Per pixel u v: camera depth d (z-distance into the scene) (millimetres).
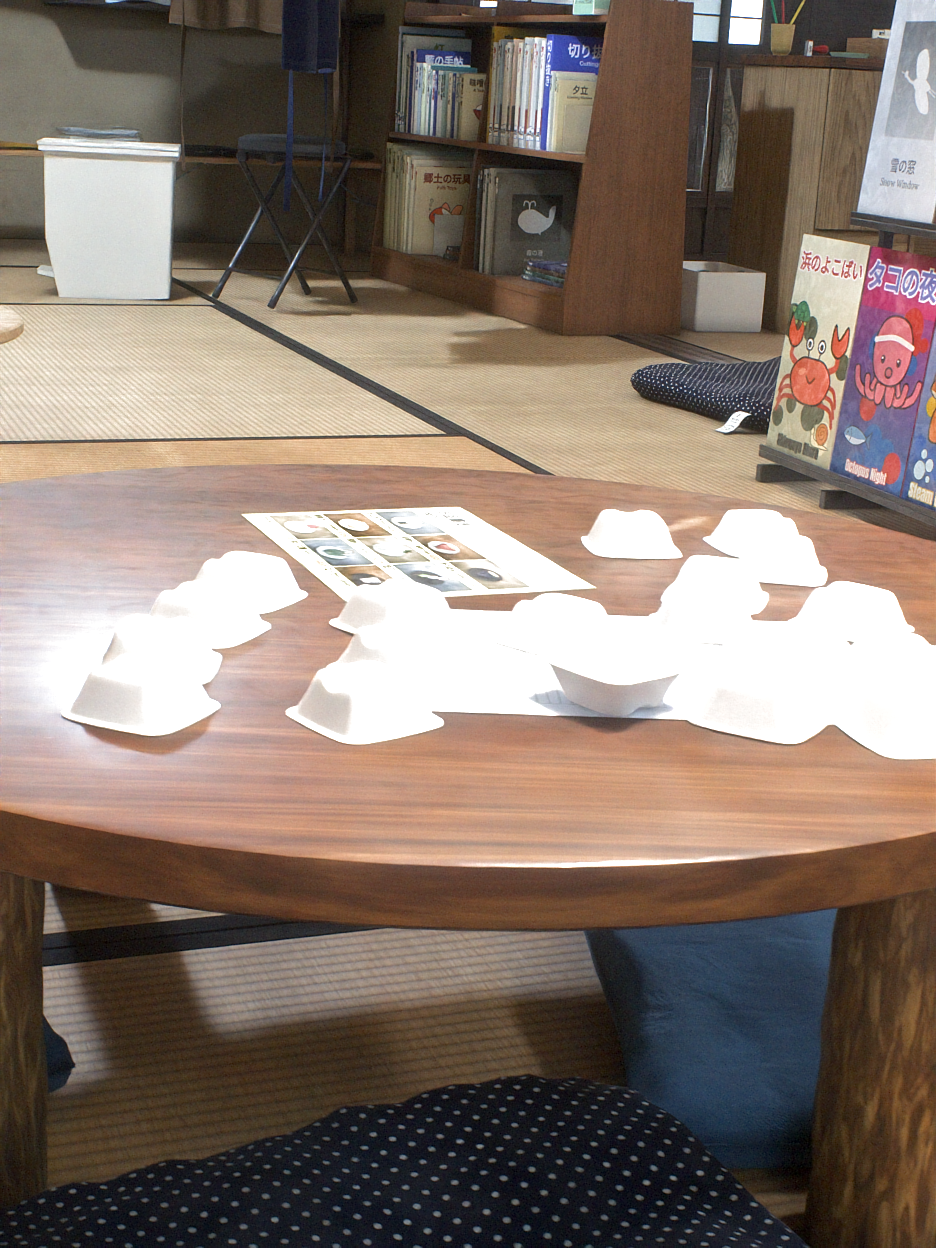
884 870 922
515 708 1073
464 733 1030
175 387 4020
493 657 1165
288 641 1177
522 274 5542
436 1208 1037
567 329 5150
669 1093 1219
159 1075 1302
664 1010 1328
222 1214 1019
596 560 1417
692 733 1050
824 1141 1126
